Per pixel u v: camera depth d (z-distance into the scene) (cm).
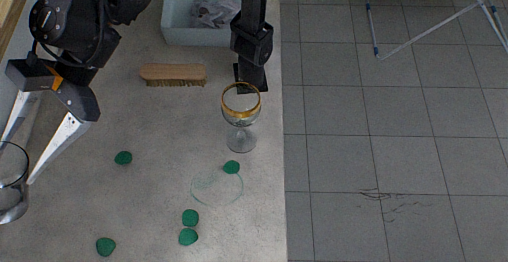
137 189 97.8
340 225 188.1
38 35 55.7
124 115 108.4
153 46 120.9
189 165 101.4
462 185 200.1
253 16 94.4
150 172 100.1
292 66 235.7
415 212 192.3
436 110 222.3
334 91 227.2
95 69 64.3
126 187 98.0
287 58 238.7
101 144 103.8
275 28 126.0
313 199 194.2
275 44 122.7
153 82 113.3
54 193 96.8
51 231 92.2
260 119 108.9
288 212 190.5
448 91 229.1
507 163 206.9
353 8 261.0
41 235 91.7
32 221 93.3
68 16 54.7
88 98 63.5
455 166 205.2
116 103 110.2
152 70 111.5
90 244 91.0
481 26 255.4
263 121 108.6
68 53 62.8
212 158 102.5
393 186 198.8
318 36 248.1
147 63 113.0
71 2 54.1
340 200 194.3
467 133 215.3
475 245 185.2
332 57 239.9
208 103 111.1
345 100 224.3
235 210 95.7
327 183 198.6
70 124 63.2
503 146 211.9
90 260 89.2
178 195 97.3
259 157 103.0
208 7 123.6
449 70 236.8
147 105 110.2
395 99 225.4
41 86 59.1
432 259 181.5
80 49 59.2
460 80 233.2
